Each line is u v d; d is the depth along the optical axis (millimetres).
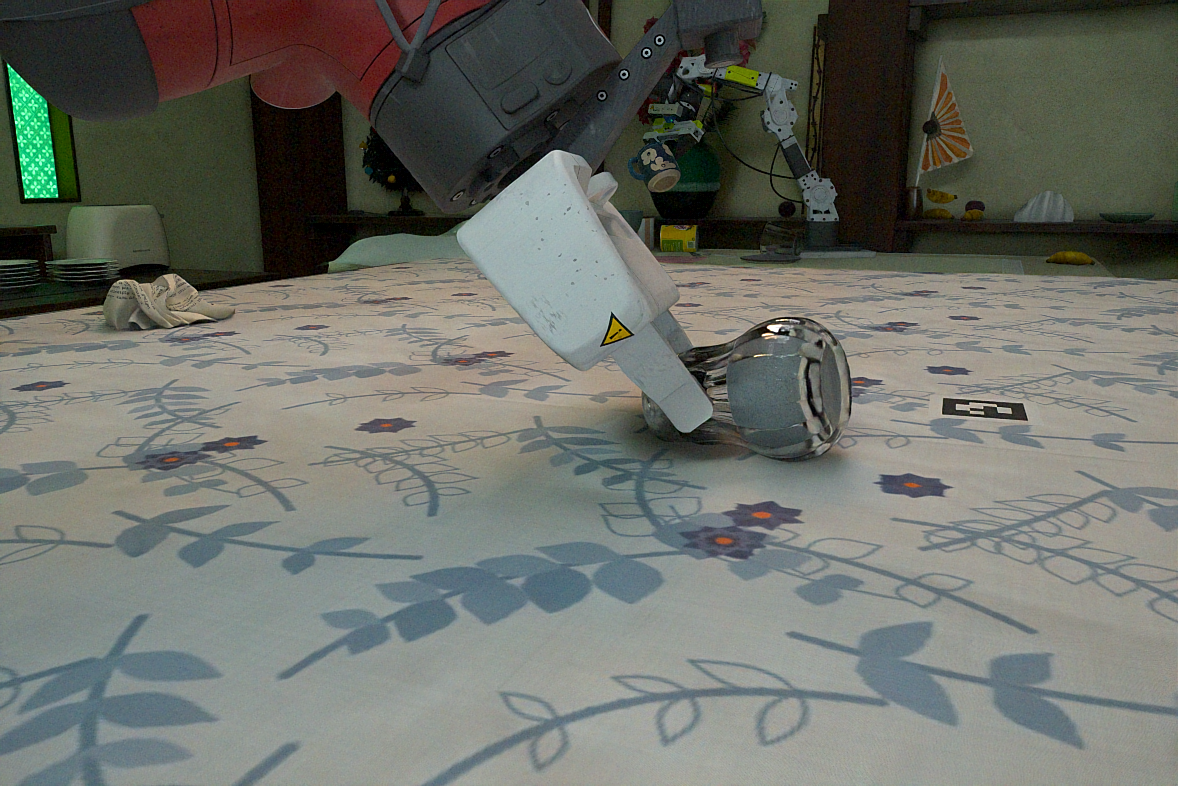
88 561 308
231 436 459
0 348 711
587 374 600
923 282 1114
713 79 2469
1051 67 2680
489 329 785
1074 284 1082
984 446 433
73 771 198
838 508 353
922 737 208
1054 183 2735
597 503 360
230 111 3380
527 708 221
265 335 763
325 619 266
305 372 613
